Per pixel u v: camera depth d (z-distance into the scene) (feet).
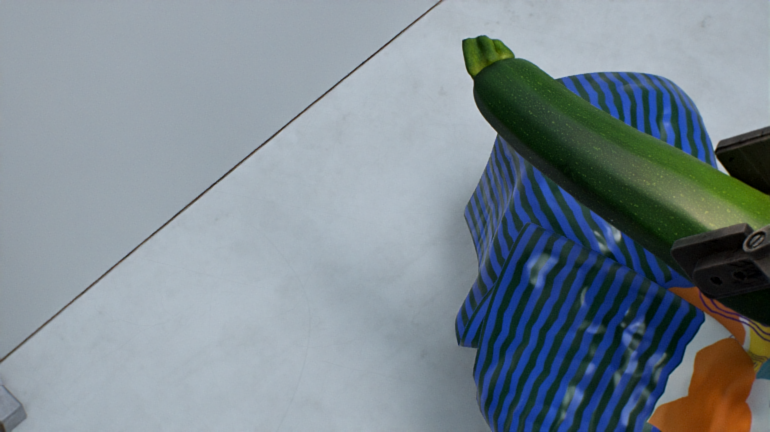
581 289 2.439
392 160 3.173
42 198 2.628
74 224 2.777
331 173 3.149
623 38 3.378
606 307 2.426
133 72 2.598
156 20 2.547
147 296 2.976
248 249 3.044
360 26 3.176
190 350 2.920
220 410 2.856
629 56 3.352
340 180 3.141
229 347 2.927
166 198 2.999
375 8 3.176
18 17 2.236
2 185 2.499
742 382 2.447
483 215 2.802
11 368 2.877
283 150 3.173
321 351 2.933
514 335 2.471
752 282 1.953
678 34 3.394
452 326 2.976
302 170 3.149
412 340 2.955
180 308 2.966
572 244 2.478
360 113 3.232
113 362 2.897
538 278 2.459
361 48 3.250
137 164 2.819
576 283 2.443
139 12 2.490
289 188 3.125
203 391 2.875
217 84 2.861
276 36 2.919
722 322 2.537
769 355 2.460
